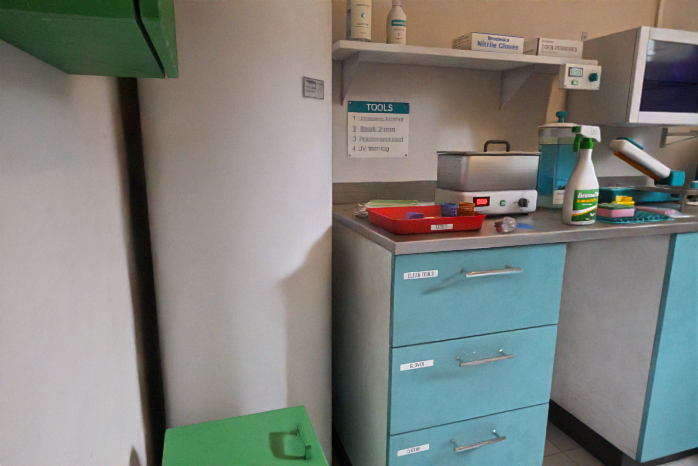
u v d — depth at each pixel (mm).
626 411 1503
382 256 1103
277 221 1043
